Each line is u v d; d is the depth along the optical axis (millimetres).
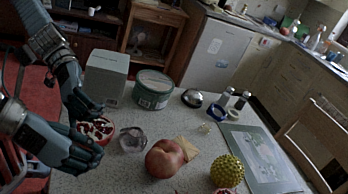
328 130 887
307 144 1868
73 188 424
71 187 424
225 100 853
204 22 1806
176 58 2211
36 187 1075
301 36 2379
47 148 289
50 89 1701
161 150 491
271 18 2393
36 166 946
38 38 430
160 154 476
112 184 462
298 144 1948
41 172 907
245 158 664
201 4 1869
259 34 2013
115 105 655
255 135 782
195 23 1905
